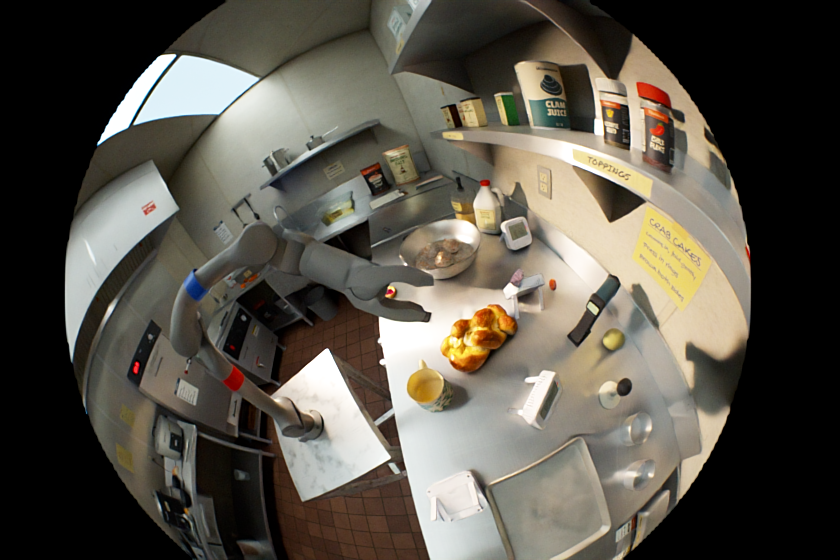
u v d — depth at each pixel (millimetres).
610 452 172
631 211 226
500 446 321
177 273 1238
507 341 490
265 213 1729
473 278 679
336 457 393
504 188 793
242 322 1587
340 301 2343
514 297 501
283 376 1841
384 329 666
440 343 562
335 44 690
